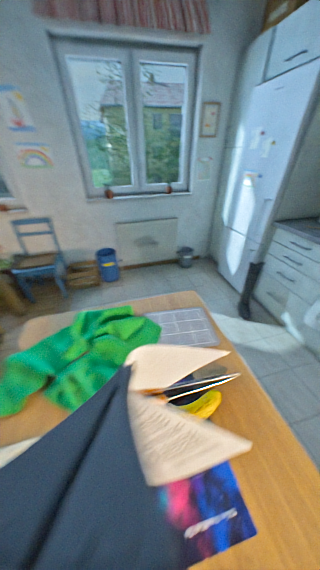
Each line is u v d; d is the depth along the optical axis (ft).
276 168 4.566
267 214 5.065
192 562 0.858
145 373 0.840
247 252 6.111
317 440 3.438
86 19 4.249
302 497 1.012
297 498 1.009
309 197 4.870
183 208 7.744
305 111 3.729
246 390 1.477
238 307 6.452
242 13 4.944
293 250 4.750
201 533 0.923
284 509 0.979
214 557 0.867
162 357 0.681
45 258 6.746
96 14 4.265
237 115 5.840
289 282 5.008
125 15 4.317
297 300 4.861
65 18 4.183
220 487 1.050
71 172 6.066
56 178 6.060
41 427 1.307
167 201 7.407
